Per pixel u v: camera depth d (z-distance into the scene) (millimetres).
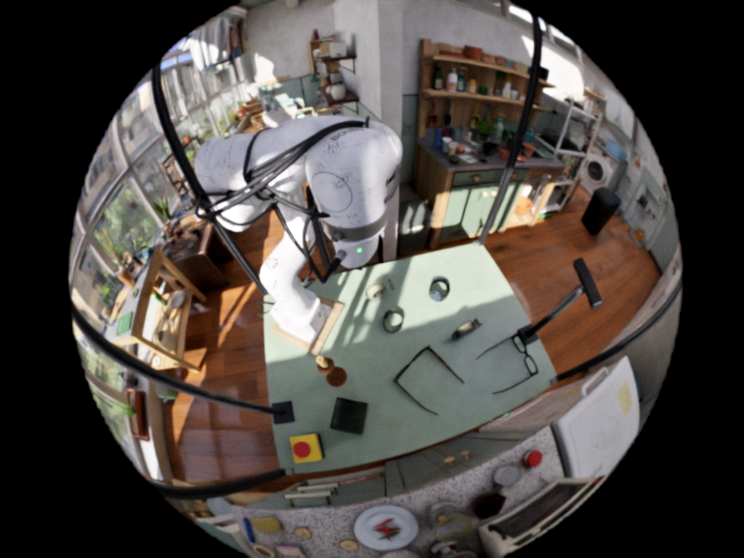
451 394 571
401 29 621
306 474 1080
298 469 461
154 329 1408
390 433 520
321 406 565
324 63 2608
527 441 500
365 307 738
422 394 577
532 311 1665
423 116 1510
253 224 2394
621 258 1961
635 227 2240
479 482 451
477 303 730
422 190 1946
